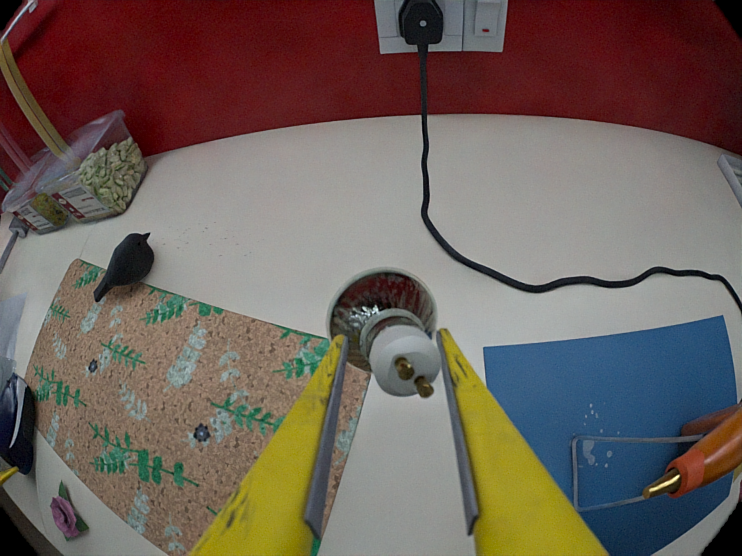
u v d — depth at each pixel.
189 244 0.342
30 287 0.357
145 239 0.303
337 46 0.321
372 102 0.389
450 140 0.373
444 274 0.288
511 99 0.368
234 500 0.060
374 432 0.230
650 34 0.233
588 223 0.296
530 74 0.332
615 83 0.314
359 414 0.235
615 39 0.260
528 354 0.242
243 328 0.281
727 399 0.174
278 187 0.366
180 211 0.371
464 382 0.092
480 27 0.258
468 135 0.375
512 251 0.291
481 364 0.246
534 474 0.058
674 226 0.280
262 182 0.374
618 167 0.330
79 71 0.287
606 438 0.169
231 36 0.299
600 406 0.210
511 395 0.228
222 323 0.285
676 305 0.238
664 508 0.148
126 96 0.346
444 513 0.194
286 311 0.288
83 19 0.220
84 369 0.274
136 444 0.232
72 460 0.221
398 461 0.217
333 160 0.377
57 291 0.337
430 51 0.322
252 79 0.353
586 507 0.164
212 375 0.262
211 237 0.342
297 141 0.404
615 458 0.187
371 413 0.238
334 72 0.351
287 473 0.067
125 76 0.318
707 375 0.195
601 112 0.359
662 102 0.314
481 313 0.266
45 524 0.168
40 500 0.187
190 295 0.308
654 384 0.208
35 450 0.225
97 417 0.246
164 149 0.441
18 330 0.318
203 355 0.272
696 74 0.248
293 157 0.389
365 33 0.306
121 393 0.258
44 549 0.596
